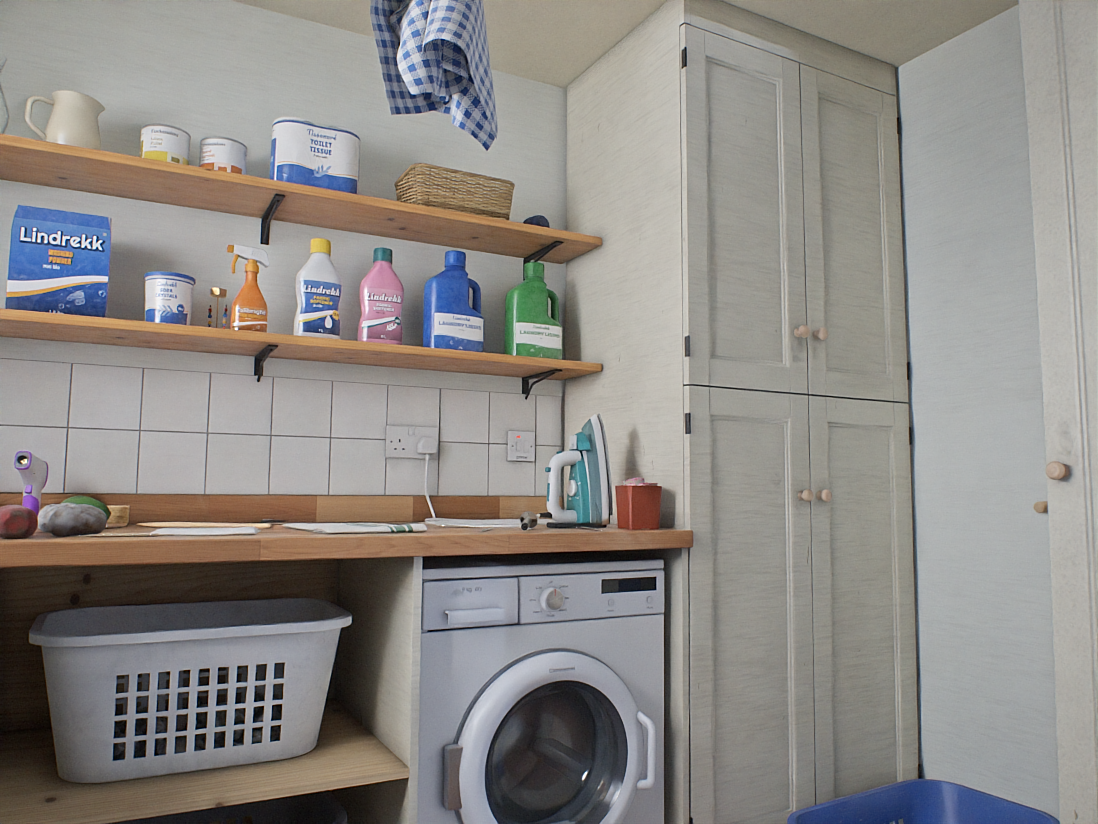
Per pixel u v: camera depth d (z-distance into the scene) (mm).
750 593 2002
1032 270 2041
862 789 2127
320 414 2142
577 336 2432
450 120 2397
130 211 1972
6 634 1761
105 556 1332
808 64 2245
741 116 2120
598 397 2309
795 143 2193
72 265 1752
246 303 1941
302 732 1616
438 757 1630
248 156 2115
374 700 1780
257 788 1441
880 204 2348
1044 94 1534
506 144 2479
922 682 2252
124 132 1979
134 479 1922
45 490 1834
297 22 2205
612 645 1841
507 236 2258
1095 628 1409
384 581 1760
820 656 2083
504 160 2471
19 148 1673
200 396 2007
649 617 1894
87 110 1809
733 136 2101
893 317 2321
